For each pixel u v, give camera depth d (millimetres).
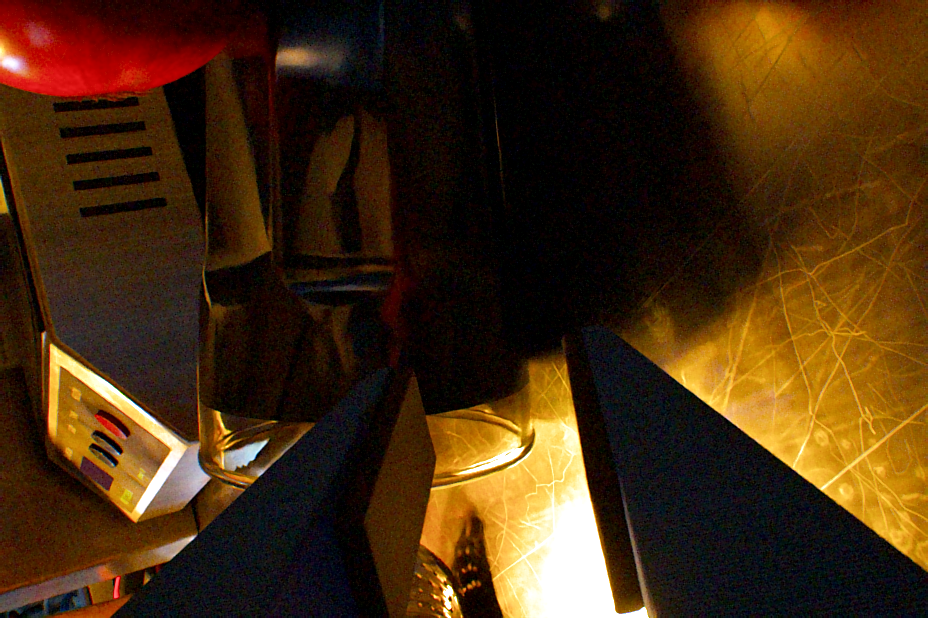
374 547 62
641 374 70
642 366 72
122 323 490
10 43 167
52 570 757
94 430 577
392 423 76
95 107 521
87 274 491
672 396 64
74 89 184
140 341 491
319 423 77
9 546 751
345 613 59
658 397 64
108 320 488
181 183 528
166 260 511
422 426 89
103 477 682
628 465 54
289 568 51
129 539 787
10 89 507
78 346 478
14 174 494
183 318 504
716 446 54
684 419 59
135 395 481
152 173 522
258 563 52
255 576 50
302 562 53
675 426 58
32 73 176
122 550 782
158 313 500
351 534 60
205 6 177
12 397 789
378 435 74
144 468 583
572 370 79
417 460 83
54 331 476
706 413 59
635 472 53
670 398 64
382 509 66
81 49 170
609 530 59
